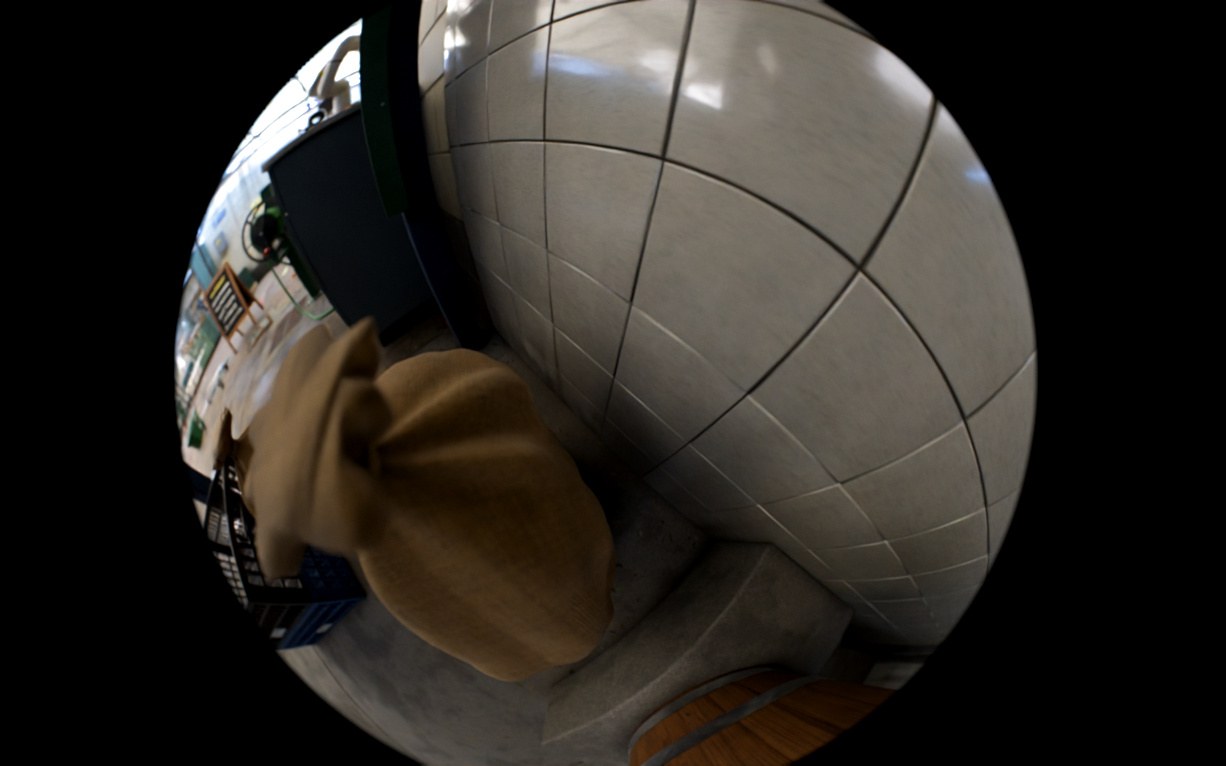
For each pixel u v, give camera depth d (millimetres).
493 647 87
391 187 235
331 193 236
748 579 275
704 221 146
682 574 459
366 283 513
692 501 455
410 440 105
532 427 201
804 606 221
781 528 273
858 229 71
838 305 106
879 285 77
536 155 201
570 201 220
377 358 70
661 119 107
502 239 381
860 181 52
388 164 198
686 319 216
